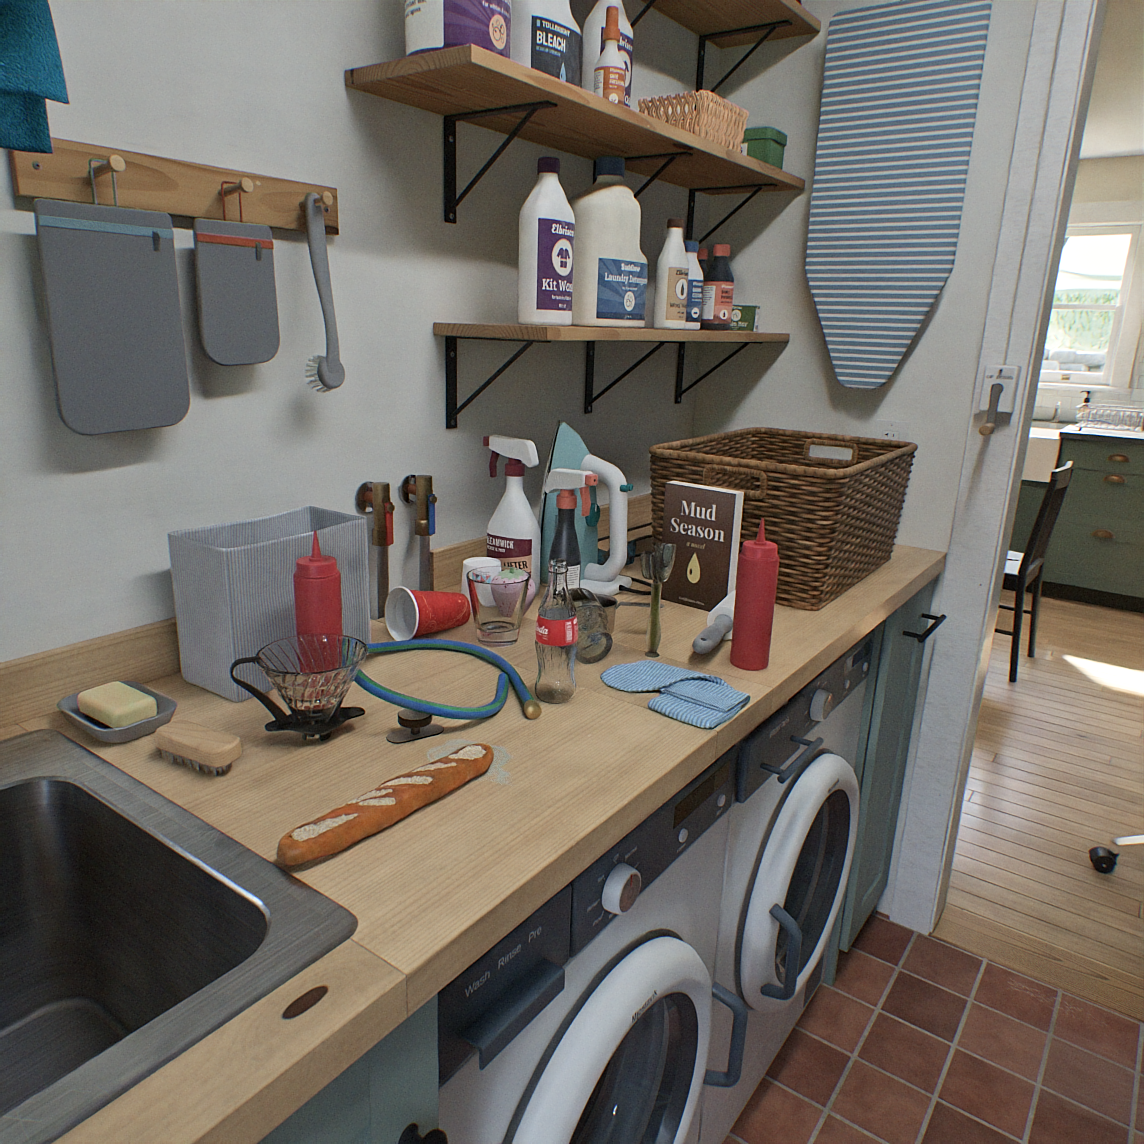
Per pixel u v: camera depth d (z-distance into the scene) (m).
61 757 0.874
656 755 0.925
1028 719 3.198
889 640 1.634
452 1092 0.761
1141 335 4.439
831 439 1.803
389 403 1.317
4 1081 0.797
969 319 1.722
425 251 1.318
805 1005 1.770
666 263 1.613
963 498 1.780
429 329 1.355
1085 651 3.918
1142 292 4.633
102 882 0.833
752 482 1.905
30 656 0.951
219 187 1.018
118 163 0.873
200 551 0.986
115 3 0.906
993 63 1.610
